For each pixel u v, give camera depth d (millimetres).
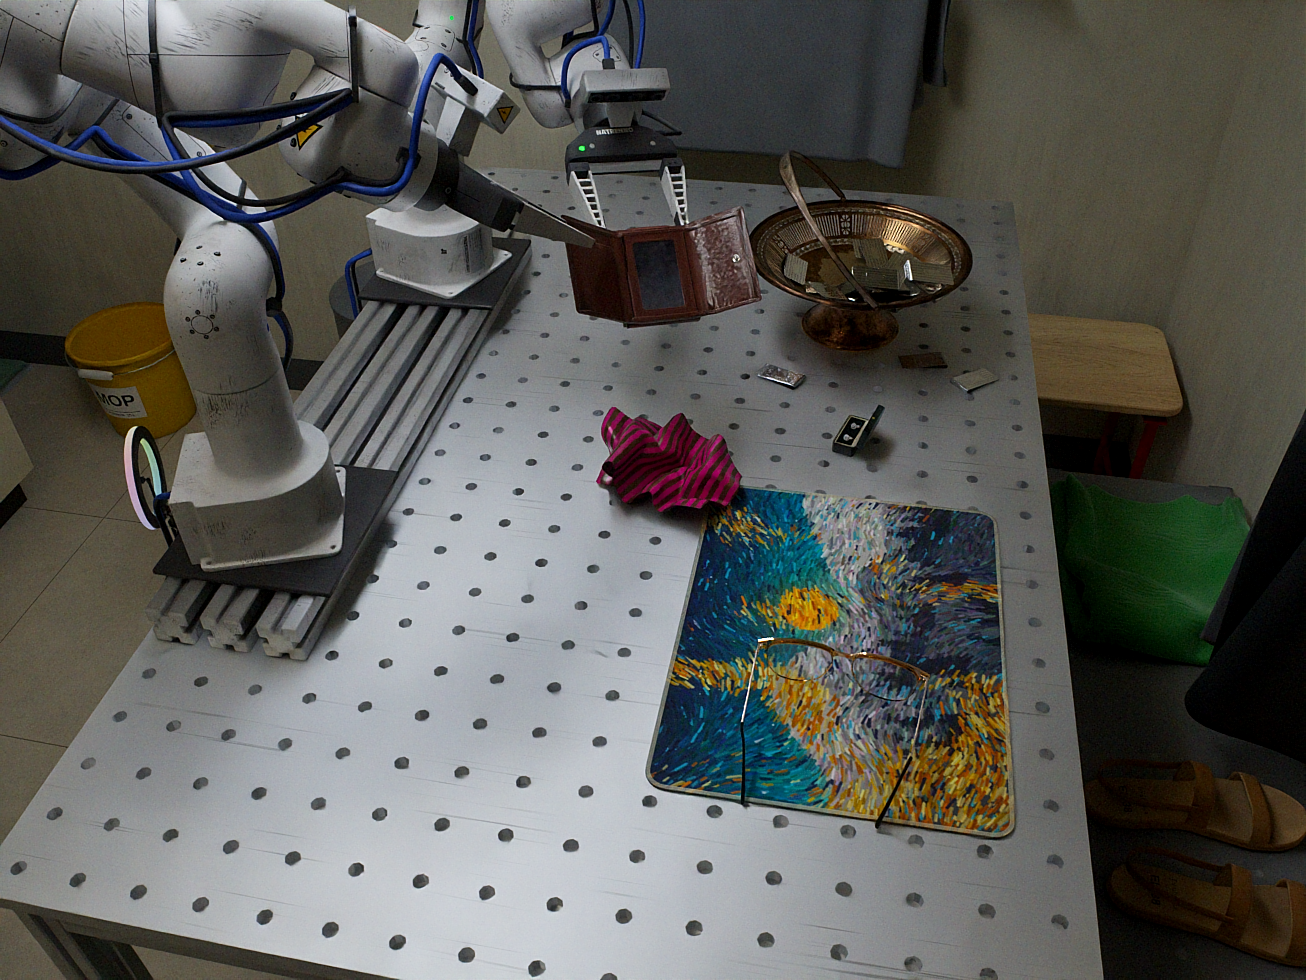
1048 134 2100
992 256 1538
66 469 2669
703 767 904
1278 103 1766
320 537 1046
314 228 2566
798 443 1228
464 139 898
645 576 1086
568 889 827
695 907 814
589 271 1079
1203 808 1264
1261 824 1255
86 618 2290
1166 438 2197
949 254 1344
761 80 1994
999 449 1213
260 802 889
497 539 1120
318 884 833
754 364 1347
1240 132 1941
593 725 942
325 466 1027
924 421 1266
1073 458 2560
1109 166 2115
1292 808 1295
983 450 1212
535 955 788
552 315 1450
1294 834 1269
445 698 967
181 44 760
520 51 1200
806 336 1392
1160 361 2107
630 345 1384
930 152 2168
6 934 1758
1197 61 1962
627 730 937
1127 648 1492
